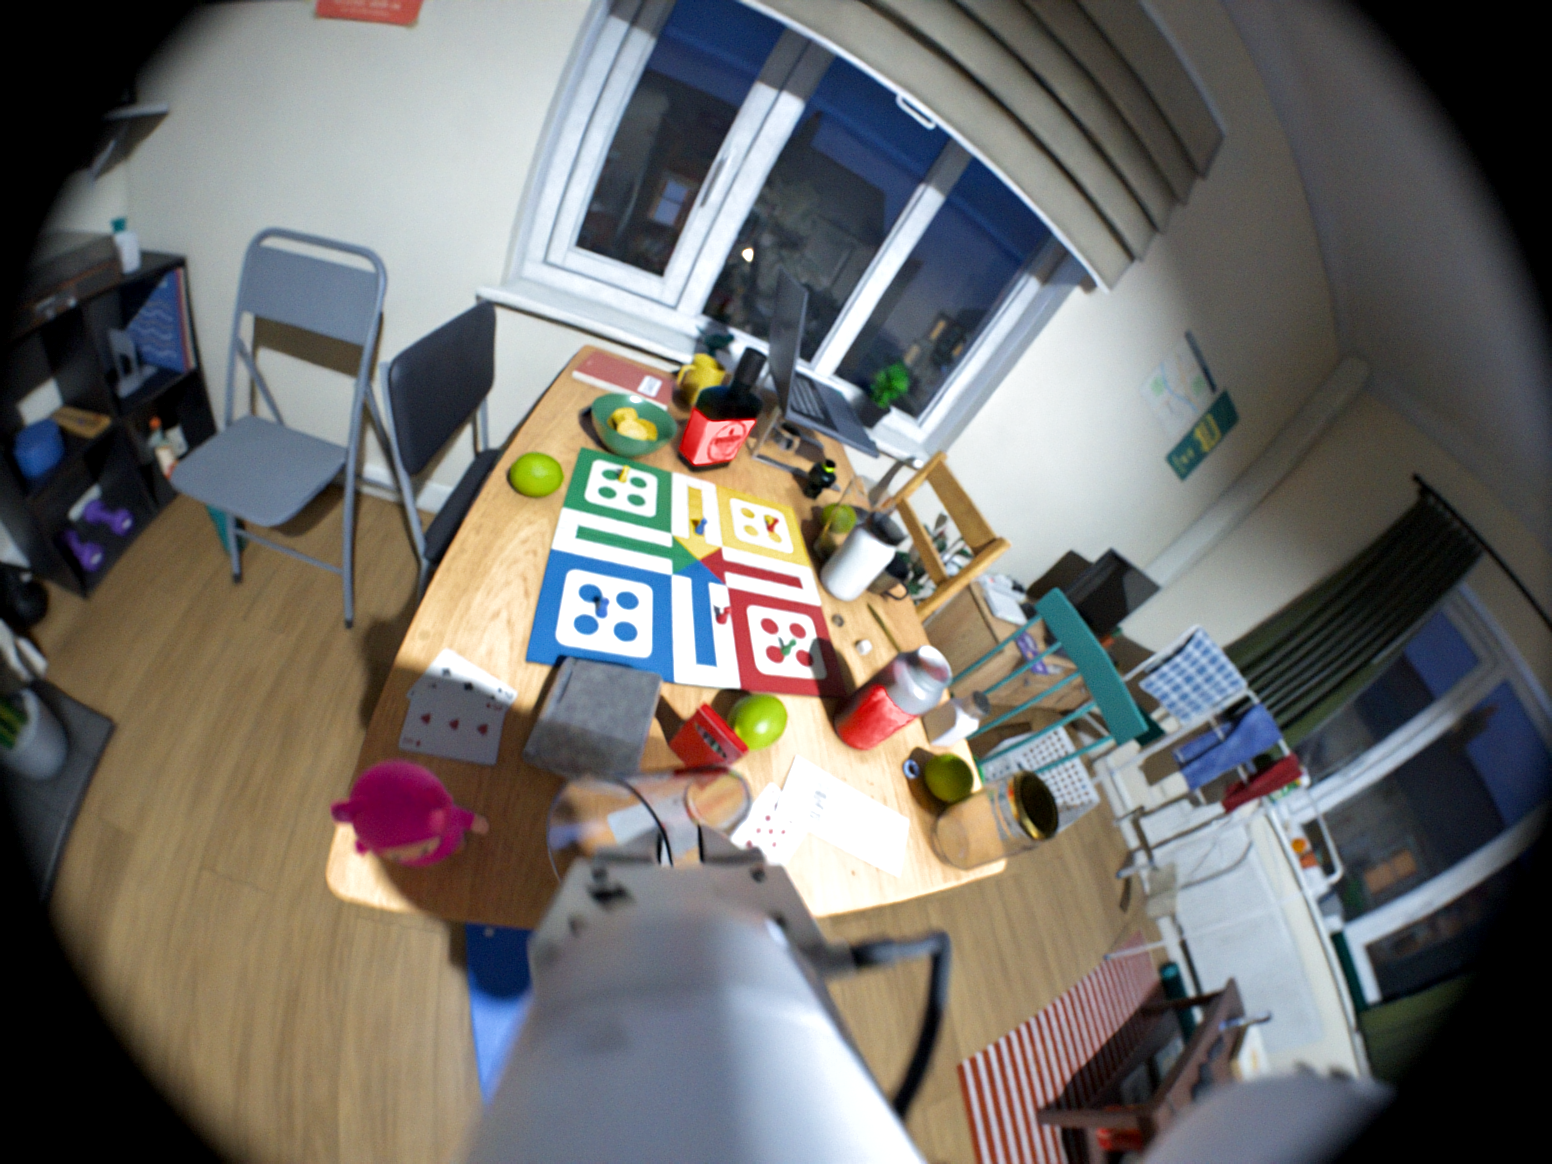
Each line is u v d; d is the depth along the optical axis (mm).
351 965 440
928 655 472
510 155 628
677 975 58
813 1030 52
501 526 481
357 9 269
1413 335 610
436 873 233
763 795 420
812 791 448
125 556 491
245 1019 239
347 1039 341
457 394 673
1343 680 1048
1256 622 1519
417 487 1159
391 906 199
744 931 78
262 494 547
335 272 536
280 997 313
